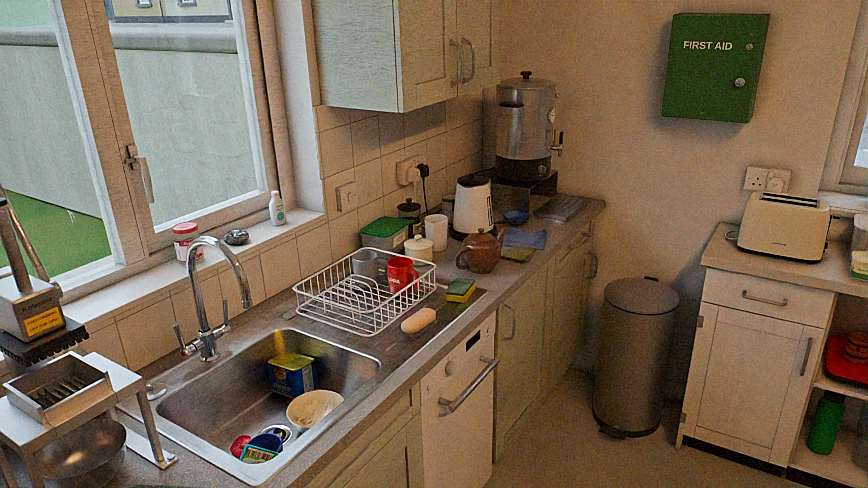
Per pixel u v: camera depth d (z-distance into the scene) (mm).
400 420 1547
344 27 1736
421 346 1577
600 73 2429
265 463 1200
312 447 1243
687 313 2589
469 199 2171
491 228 2244
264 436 1395
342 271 2012
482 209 2190
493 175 2583
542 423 2643
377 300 1801
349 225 2119
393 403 1421
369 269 1848
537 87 2299
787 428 2162
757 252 2074
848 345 2131
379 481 1533
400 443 1571
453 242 2224
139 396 1137
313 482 1294
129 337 1472
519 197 2436
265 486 1146
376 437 1478
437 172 2551
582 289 2744
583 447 2498
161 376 1482
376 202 2227
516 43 2577
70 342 1029
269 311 1770
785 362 2088
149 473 1183
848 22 1934
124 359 1472
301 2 1740
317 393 1594
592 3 2349
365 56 1732
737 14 2023
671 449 2472
